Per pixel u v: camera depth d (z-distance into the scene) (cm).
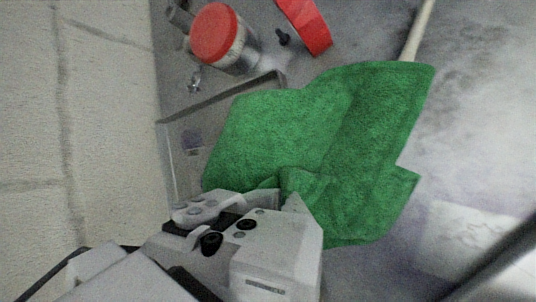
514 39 12.2
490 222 13.1
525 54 12.0
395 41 15.6
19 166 18.4
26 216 18.3
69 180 21.7
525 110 12.1
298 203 11.6
